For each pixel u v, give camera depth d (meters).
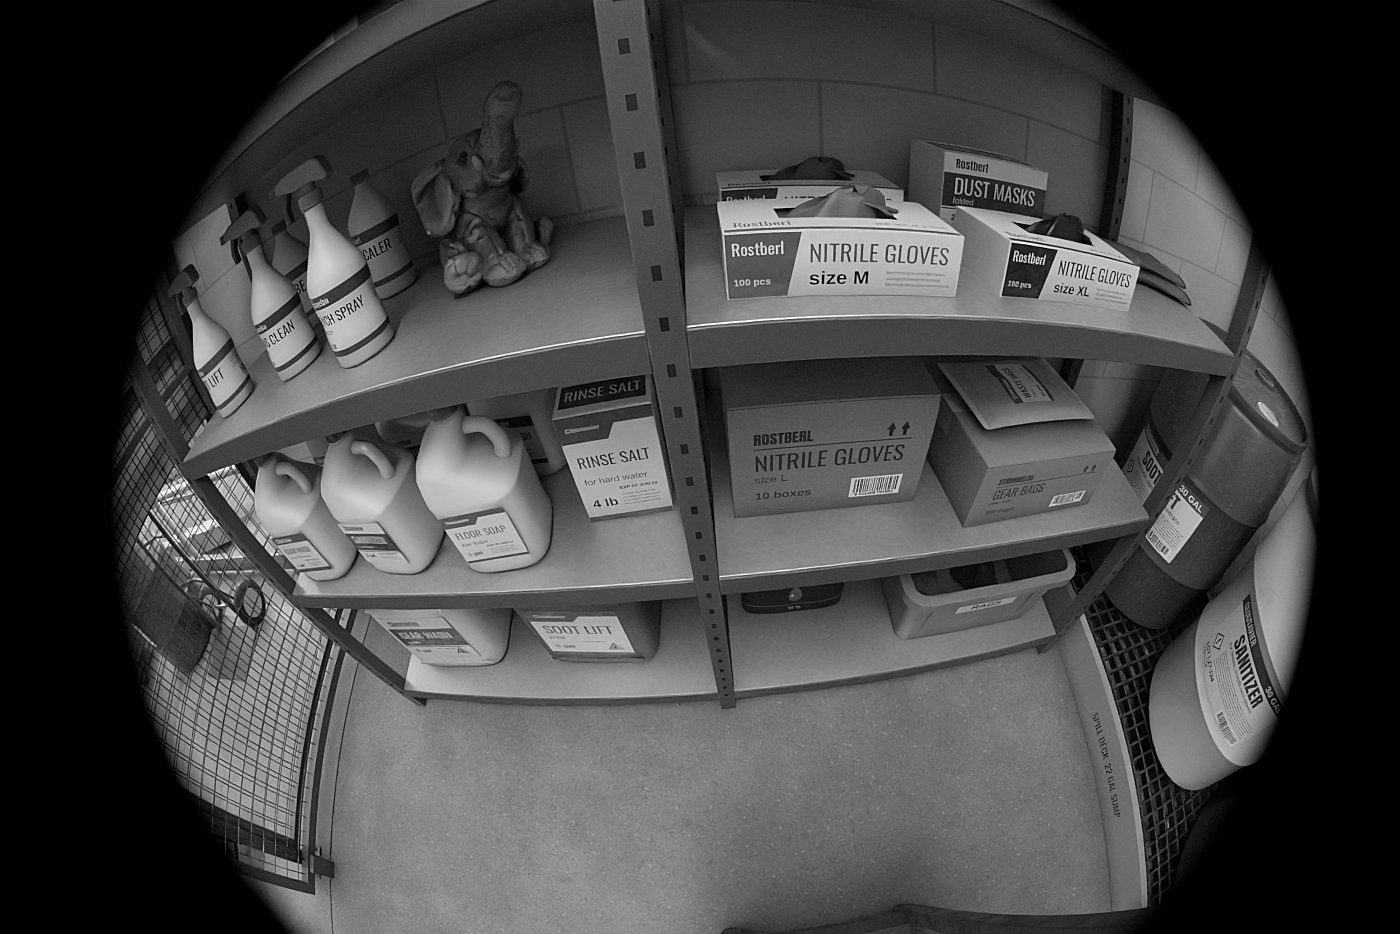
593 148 0.633
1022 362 0.756
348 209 0.611
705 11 0.458
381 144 0.536
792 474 0.728
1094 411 1.076
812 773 1.044
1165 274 0.505
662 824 0.988
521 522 0.697
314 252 0.372
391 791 1.012
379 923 0.714
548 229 0.588
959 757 1.012
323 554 0.716
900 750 1.052
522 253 0.563
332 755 1.062
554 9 0.337
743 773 1.061
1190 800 0.605
